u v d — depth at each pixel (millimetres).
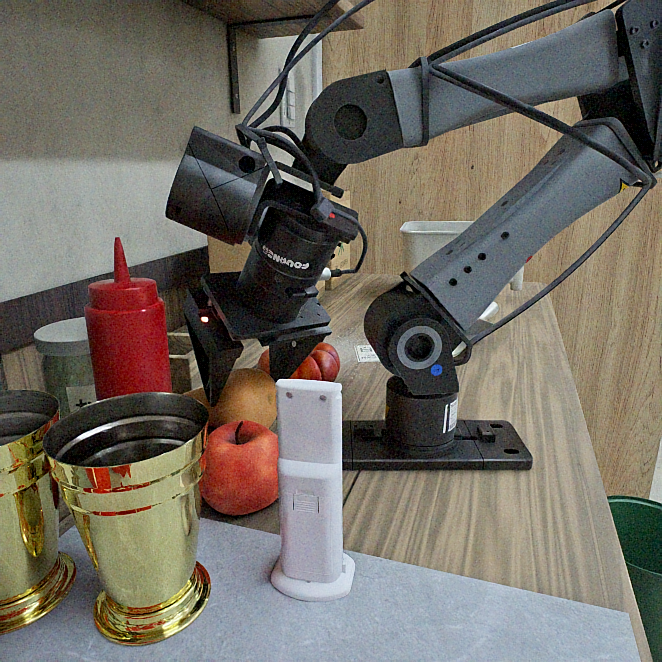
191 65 845
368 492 426
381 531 380
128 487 254
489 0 1235
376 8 1308
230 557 356
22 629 302
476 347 755
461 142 1343
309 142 416
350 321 888
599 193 409
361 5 385
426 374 424
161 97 780
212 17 890
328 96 364
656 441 1423
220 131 945
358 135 384
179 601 305
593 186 406
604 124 399
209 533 379
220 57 924
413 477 445
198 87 868
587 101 445
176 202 372
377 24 1318
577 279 1360
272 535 376
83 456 308
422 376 424
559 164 412
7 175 552
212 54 899
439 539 372
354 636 295
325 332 490
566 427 525
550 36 372
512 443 476
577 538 371
